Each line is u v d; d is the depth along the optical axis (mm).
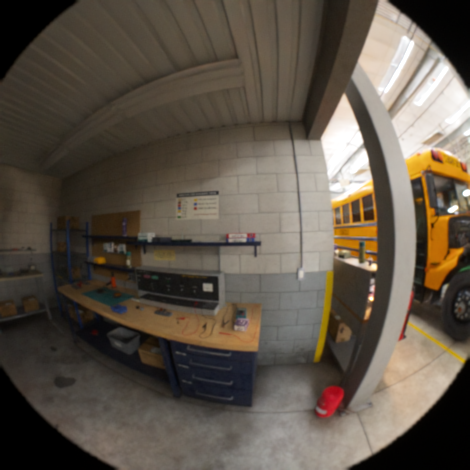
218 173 1828
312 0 261
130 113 1273
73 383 665
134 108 1235
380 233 863
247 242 1443
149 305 1524
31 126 783
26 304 1211
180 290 1624
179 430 608
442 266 1087
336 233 5716
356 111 903
